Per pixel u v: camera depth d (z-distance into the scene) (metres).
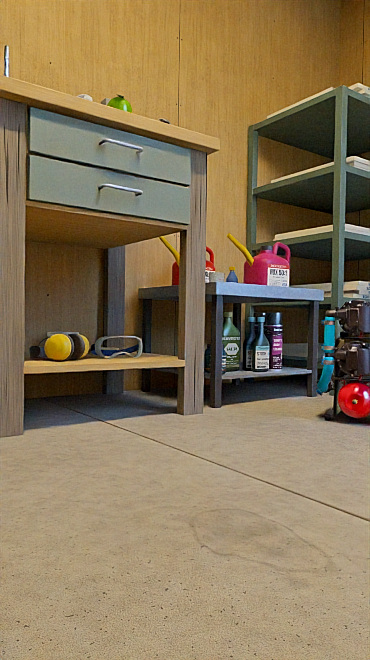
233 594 0.560
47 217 1.454
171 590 0.566
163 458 1.111
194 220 1.625
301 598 0.554
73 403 1.825
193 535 0.713
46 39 1.936
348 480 0.976
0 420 1.279
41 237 1.810
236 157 2.518
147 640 0.477
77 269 2.033
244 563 0.633
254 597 0.555
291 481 0.964
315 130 2.505
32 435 1.312
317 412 1.720
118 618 0.511
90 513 0.788
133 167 1.465
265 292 1.876
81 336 1.530
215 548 0.673
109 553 0.654
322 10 2.872
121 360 1.564
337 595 0.561
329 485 0.944
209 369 1.890
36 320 1.939
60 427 1.415
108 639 0.477
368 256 2.689
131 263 2.179
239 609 0.531
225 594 0.560
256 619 0.513
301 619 0.515
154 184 1.509
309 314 2.082
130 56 2.152
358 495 0.891
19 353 1.303
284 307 2.712
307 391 2.089
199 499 0.858
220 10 2.435
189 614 0.520
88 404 1.809
